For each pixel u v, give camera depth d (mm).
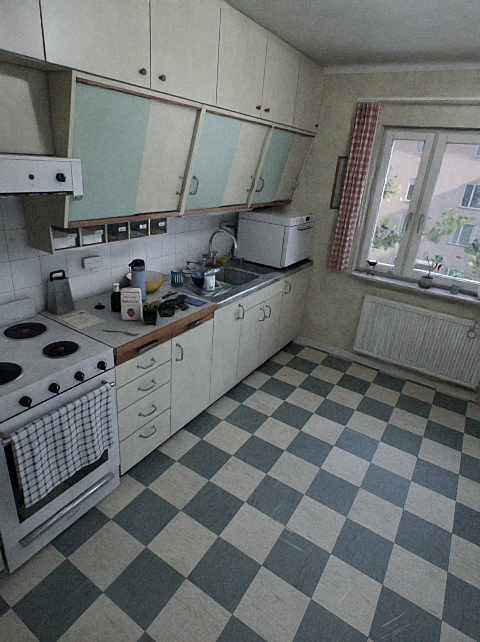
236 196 2759
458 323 3025
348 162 3003
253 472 2275
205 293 2524
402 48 2450
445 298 3096
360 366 3602
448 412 3018
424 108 2801
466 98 2534
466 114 2679
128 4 1485
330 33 2290
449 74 2665
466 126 2698
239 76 2179
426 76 2740
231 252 3365
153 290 2404
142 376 1965
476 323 2954
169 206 2213
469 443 2687
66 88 1416
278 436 2591
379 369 3576
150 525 1898
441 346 3143
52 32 1282
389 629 1555
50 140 1531
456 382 3159
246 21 2129
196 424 2636
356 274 3365
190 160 2133
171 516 1955
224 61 2038
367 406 3004
